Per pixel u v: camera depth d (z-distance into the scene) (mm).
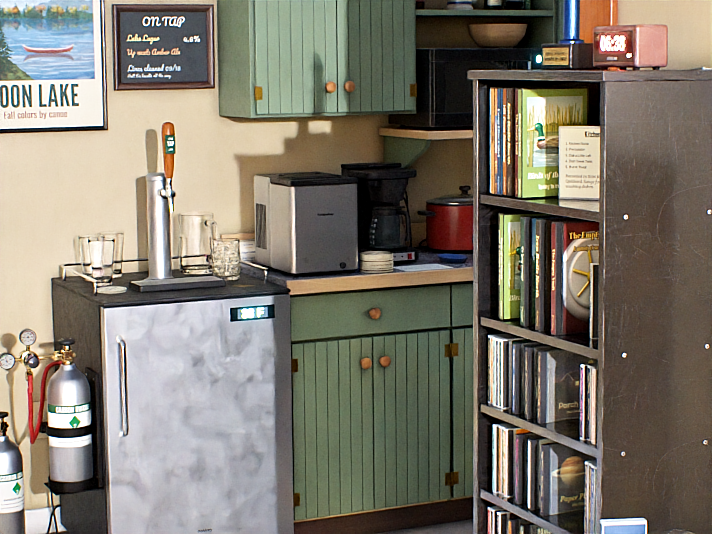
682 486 2572
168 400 4868
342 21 5332
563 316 2632
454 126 5496
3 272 5270
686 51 2656
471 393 5393
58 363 5222
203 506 4957
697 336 2551
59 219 5331
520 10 5642
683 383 2550
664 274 2510
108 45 5337
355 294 5165
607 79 2417
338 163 5747
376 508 5286
